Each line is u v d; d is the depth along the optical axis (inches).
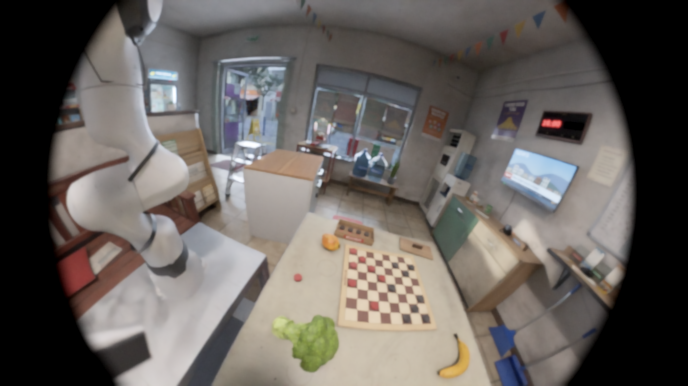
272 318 13.53
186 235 17.93
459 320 15.78
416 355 11.88
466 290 45.88
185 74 84.37
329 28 76.05
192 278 12.02
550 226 28.57
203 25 61.99
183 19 48.12
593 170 15.40
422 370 10.29
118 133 4.36
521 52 35.17
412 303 18.01
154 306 8.40
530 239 35.39
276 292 16.48
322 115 109.39
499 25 30.15
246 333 11.19
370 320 15.35
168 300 9.75
